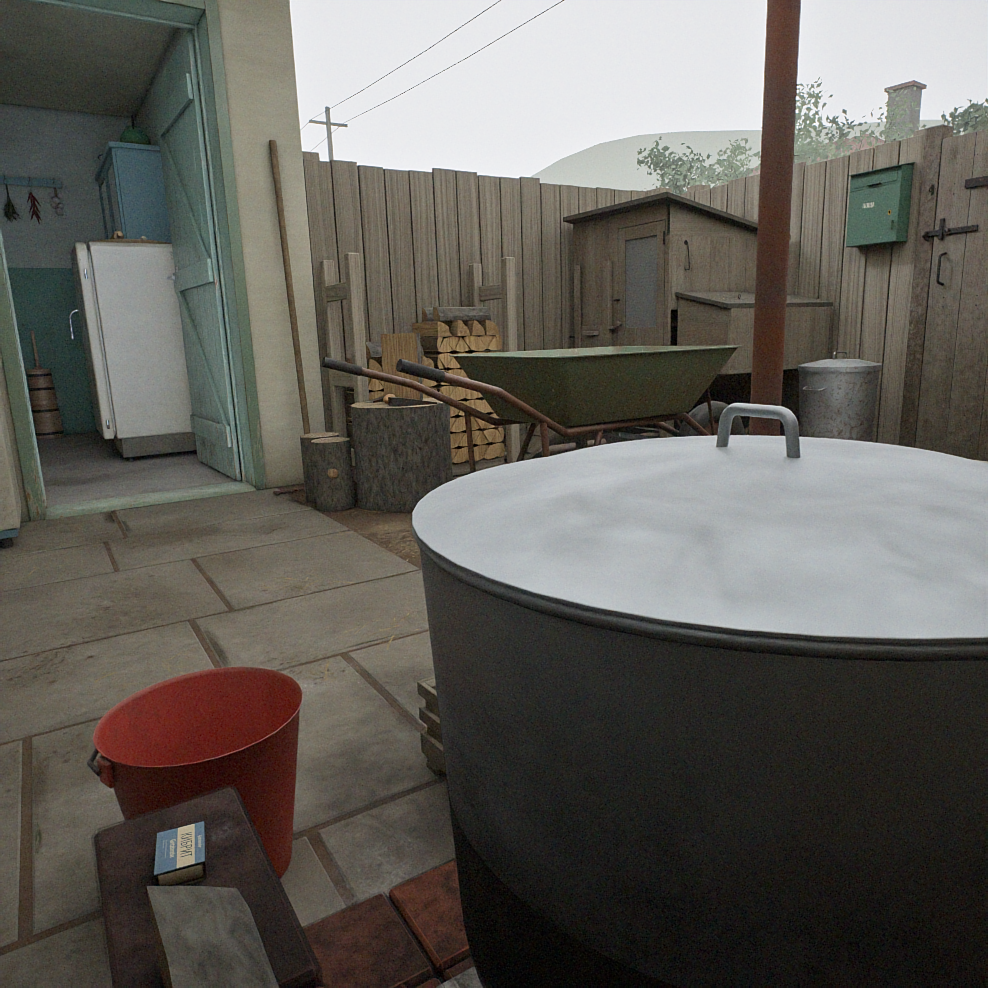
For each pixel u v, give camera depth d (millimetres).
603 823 328
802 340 3505
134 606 1882
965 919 295
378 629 1679
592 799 329
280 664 1514
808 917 300
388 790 1080
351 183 3309
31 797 1099
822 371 3259
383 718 1286
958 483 389
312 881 905
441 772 1116
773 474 409
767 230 983
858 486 382
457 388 3393
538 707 338
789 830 291
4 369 2723
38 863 953
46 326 5458
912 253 3275
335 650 1573
